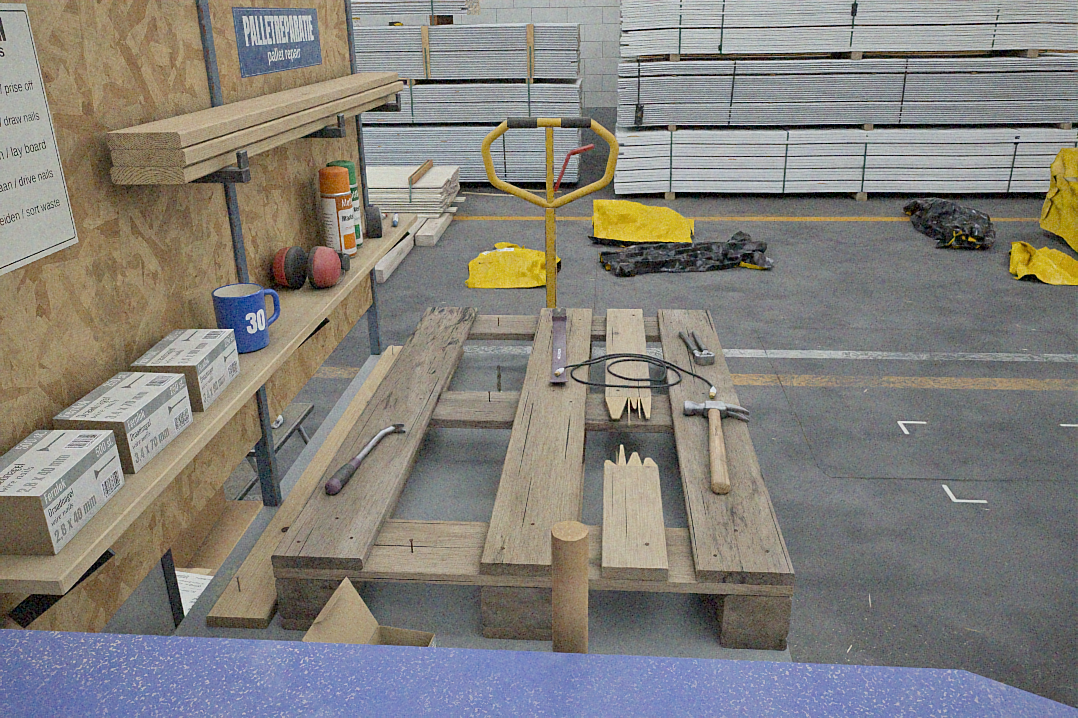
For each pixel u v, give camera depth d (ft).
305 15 6.074
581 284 18.959
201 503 4.621
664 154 26.826
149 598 5.183
